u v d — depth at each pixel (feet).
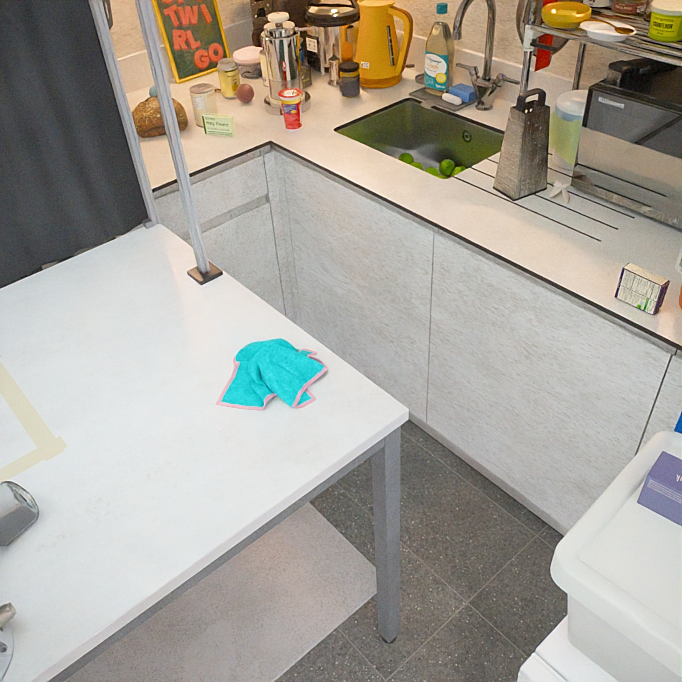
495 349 5.564
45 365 4.429
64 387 4.264
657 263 4.742
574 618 3.768
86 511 3.552
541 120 5.163
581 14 5.014
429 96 7.097
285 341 4.232
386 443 4.054
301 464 3.706
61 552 3.377
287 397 4.028
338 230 6.514
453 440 6.723
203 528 3.435
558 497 5.859
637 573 3.385
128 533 3.438
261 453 3.779
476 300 5.456
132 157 5.288
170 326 4.659
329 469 3.703
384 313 6.588
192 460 3.769
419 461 7.268
